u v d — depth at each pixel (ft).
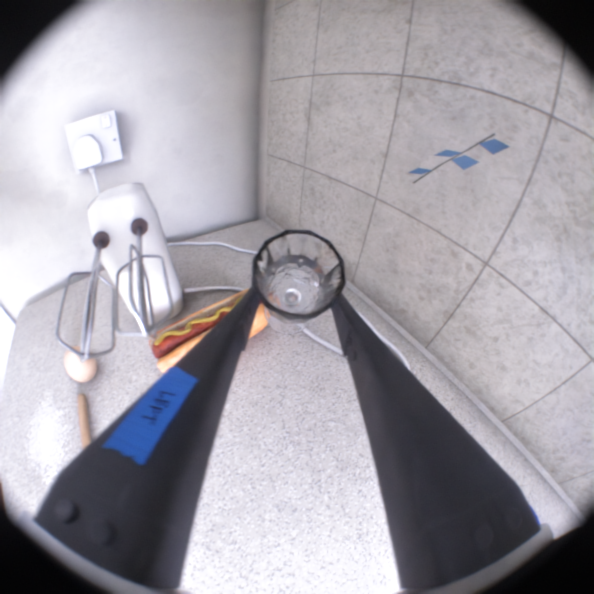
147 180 1.181
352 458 0.612
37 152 0.601
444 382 0.819
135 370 0.750
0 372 1.401
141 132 0.969
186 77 0.895
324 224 1.199
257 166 1.596
